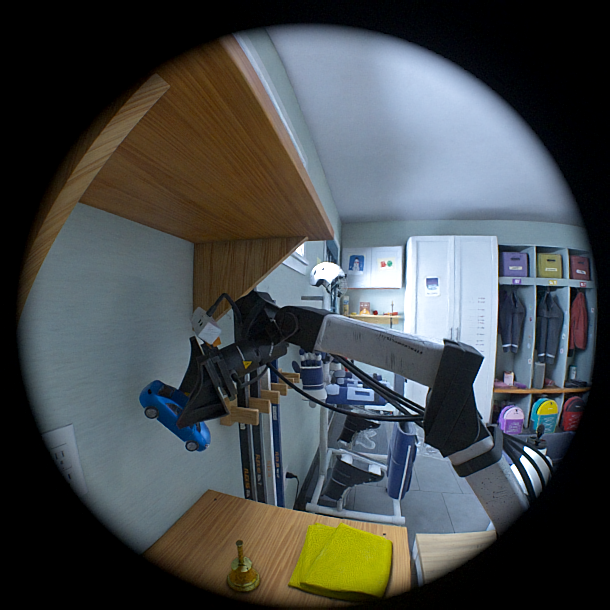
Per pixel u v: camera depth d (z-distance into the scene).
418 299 2.702
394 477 1.254
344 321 0.359
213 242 0.554
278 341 0.388
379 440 2.420
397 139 1.610
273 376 0.945
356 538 0.456
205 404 0.372
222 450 0.698
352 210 2.930
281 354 0.435
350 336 0.353
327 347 0.365
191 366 0.416
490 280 2.515
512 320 2.637
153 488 0.448
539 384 2.465
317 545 0.444
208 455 0.632
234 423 0.766
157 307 0.473
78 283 0.322
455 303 2.604
